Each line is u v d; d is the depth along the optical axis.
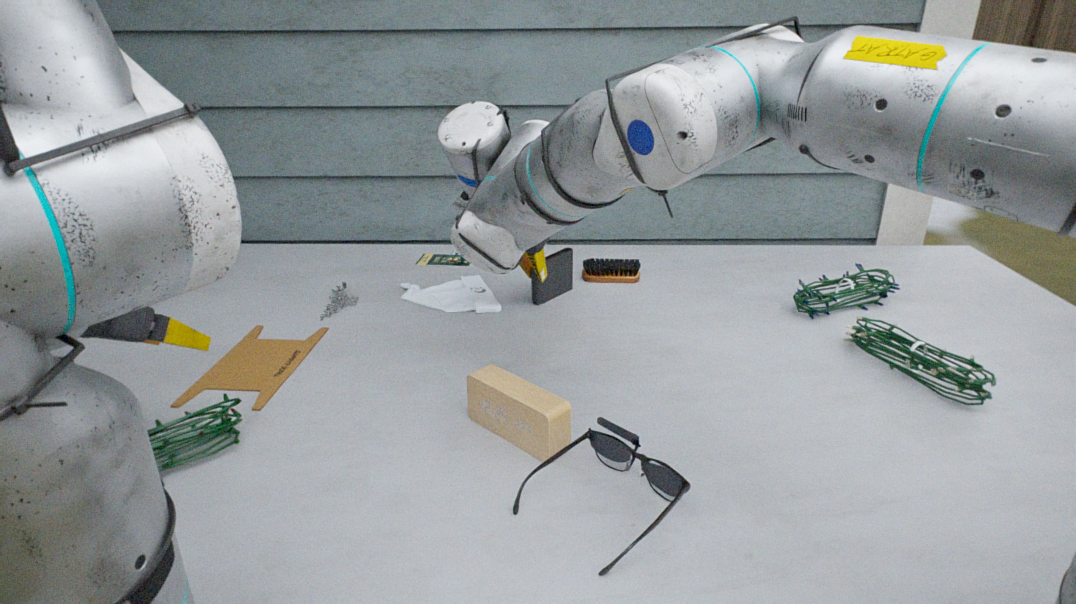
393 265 1.469
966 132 0.425
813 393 0.968
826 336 1.134
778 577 0.658
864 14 1.440
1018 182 0.414
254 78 1.517
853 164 0.500
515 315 1.223
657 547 0.695
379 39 1.486
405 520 0.735
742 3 1.438
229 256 0.396
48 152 0.310
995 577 0.657
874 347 1.089
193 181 0.362
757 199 1.609
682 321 1.193
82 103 0.340
